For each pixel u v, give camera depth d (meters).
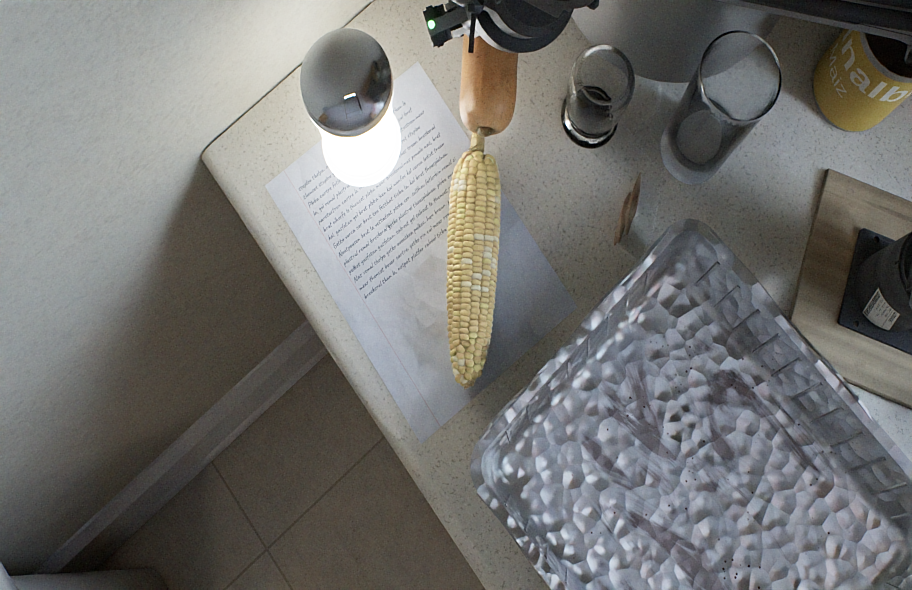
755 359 0.801
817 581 0.774
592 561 0.776
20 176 0.671
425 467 0.792
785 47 0.857
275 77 0.840
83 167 0.722
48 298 0.838
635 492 0.786
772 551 0.778
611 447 0.792
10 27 0.554
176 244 0.951
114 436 1.263
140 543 1.671
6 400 0.932
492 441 0.731
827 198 0.824
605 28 0.801
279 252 0.823
